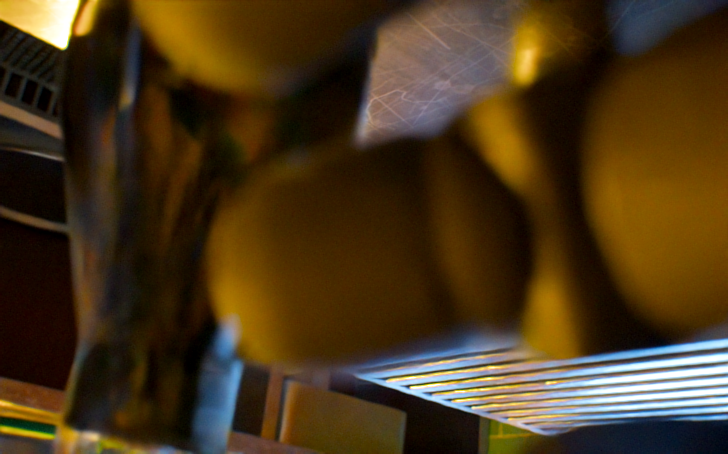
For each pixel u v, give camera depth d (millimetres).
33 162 1461
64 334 1755
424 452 1976
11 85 1810
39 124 1346
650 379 238
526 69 271
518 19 247
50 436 1256
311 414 1599
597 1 236
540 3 239
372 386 2207
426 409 2022
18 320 1698
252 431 1503
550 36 253
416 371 257
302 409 1587
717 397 244
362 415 1685
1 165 1490
